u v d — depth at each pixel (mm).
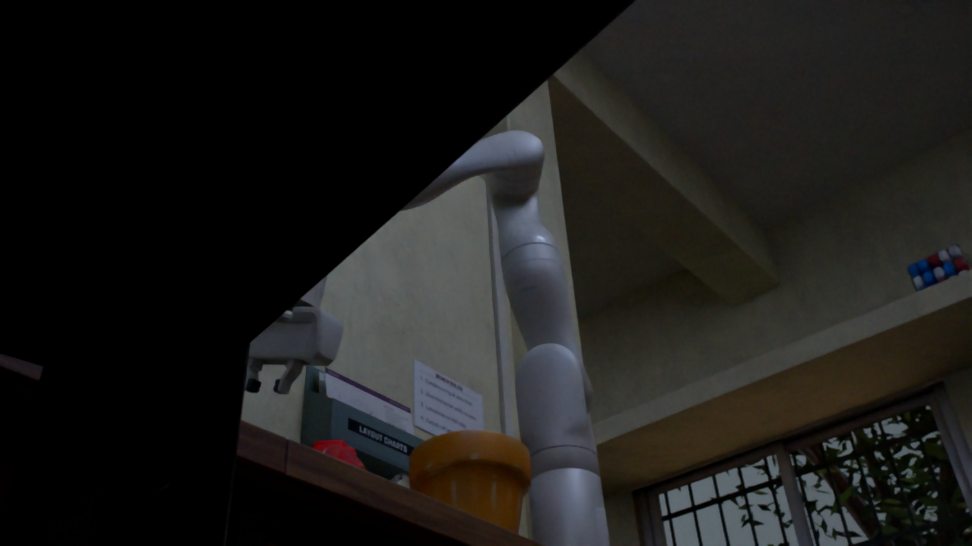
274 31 284
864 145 3803
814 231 4022
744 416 3586
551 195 2646
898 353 3265
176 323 405
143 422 374
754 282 3997
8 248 359
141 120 310
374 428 1625
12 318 360
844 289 3812
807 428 3661
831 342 3256
